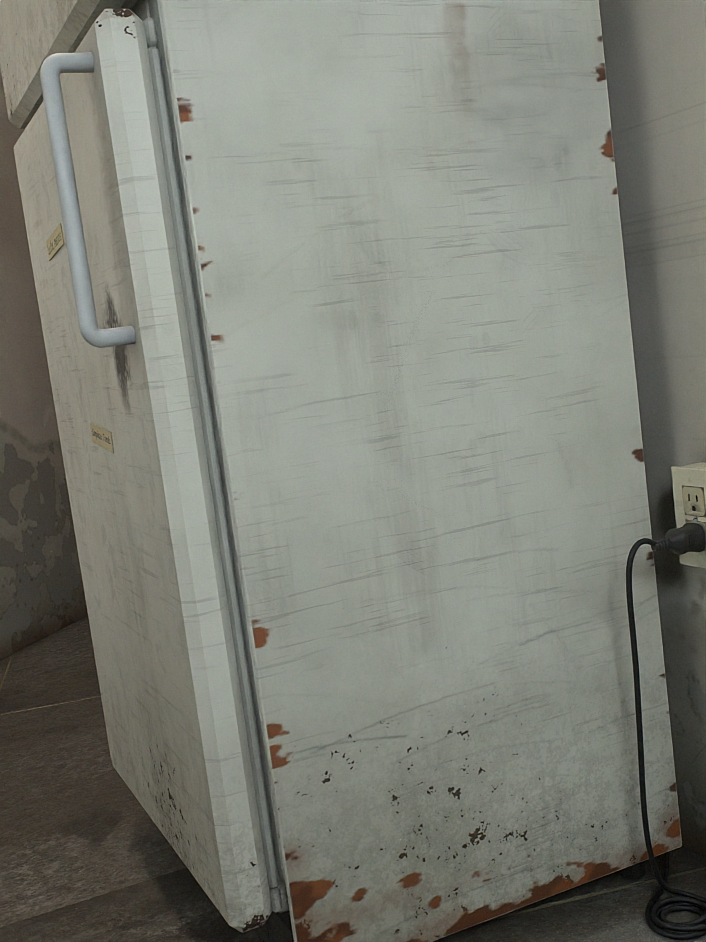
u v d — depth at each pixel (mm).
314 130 1106
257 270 1089
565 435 1248
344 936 1167
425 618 1187
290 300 1105
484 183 1188
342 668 1150
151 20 1046
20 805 1850
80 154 1165
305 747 1137
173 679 1175
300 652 1129
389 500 1162
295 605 1124
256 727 1130
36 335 3099
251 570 1103
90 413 1345
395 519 1166
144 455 1127
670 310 1280
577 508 1260
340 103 1115
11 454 2947
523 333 1218
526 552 1235
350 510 1144
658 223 1274
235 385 1086
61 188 1046
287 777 1131
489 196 1191
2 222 2995
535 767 1255
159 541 1130
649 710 1318
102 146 1075
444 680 1201
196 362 1082
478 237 1188
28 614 2959
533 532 1237
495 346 1204
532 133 1209
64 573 3129
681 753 1396
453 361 1184
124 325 1113
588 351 1255
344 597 1146
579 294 1245
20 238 3066
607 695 1291
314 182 1108
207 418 1089
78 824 1741
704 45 1166
